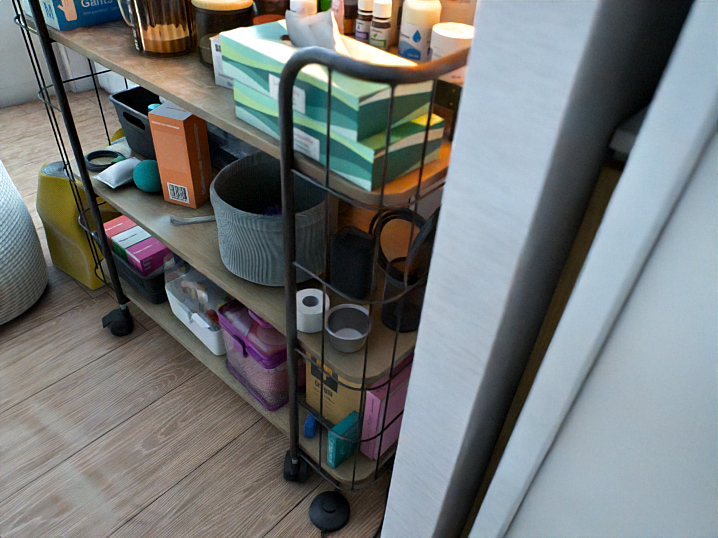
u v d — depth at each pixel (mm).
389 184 588
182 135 954
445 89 644
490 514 657
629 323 430
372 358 791
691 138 332
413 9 649
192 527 980
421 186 603
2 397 1164
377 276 931
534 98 371
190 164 991
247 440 1120
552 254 509
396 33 738
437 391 591
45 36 894
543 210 424
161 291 1207
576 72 345
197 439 1115
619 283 407
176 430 1128
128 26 932
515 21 356
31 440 1092
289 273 715
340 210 1037
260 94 635
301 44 644
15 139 2007
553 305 594
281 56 597
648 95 496
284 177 625
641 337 428
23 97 2233
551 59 351
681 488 466
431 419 623
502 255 449
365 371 739
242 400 1193
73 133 1001
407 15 658
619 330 439
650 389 444
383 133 574
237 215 782
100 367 1239
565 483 561
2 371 1215
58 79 939
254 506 1016
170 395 1192
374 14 676
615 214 386
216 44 727
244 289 887
